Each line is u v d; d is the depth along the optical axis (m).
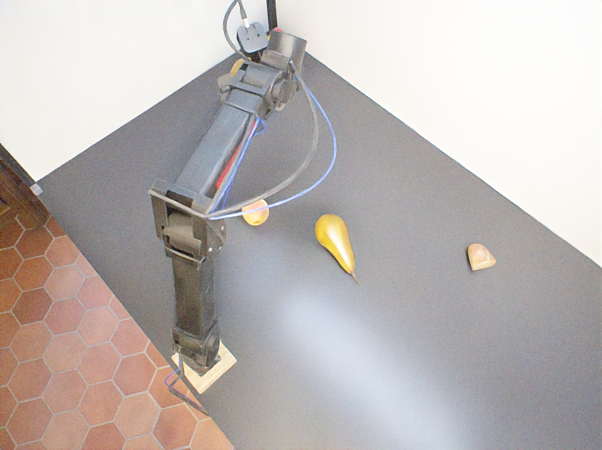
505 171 1.090
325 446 0.895
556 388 0.934
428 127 1.196
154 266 1.080
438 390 0.938
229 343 0.992
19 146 1.101
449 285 1.040
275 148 1.229
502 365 0.957
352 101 1.298
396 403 0.928
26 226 2.090
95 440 1.671
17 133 1.076
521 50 0.867
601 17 0.730
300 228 1.117
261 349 0.985
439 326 0.998
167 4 1.133
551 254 1.069
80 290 1.940
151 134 1.262
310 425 0.913
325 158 1.210
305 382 0.951
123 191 1.178
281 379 0.955
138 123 1.281
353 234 1.106
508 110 0.975
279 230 1.116
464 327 0.996
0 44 0.927
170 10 1.149
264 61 0.776
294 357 0.975
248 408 0.931
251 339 0.995
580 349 0.968
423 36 1.022
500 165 1.090
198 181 0.643
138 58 1.175
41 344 1.839
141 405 1.723
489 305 1.017
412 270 1.059
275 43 0.774
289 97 0.814
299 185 1.174
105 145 1.248
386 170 1.188
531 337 0.982
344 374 0.957
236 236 1.111
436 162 1.196
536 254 1.070
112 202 1.164
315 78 1.342
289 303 1.030
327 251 1.087
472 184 1.162
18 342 1.845
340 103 1.296
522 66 0.886
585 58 0.788
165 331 1.008
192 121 1.279
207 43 1.301
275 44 0.774
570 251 1.071
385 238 1.099
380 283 1.047
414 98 1.168
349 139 1.237
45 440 1.676
